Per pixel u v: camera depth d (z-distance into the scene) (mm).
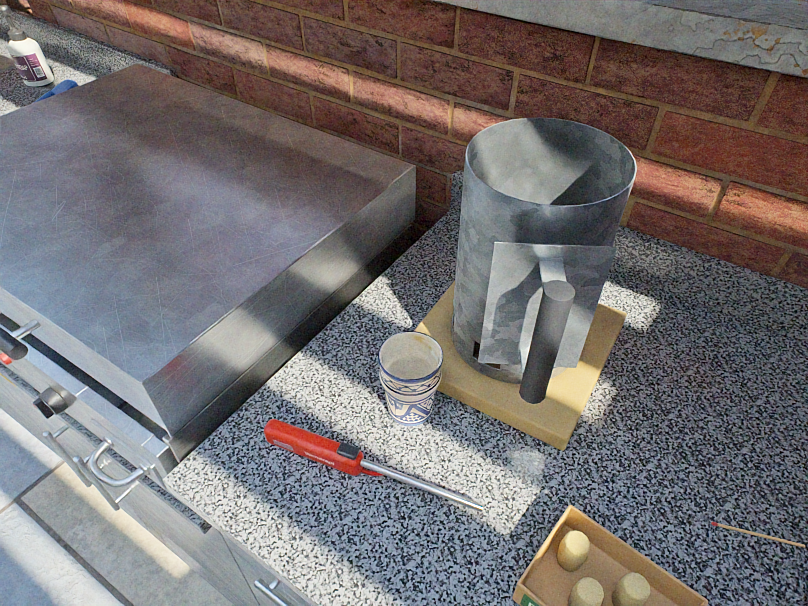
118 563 1540
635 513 675
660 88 781
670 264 904
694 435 748
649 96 795
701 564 635
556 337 564
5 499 1671
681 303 919
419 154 1094
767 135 744
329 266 870
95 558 1550
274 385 807
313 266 834
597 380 811
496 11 816
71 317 719
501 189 756
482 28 873
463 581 621
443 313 864
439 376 709
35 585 1506
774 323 866
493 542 650
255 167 965
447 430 754
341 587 617
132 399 719
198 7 1206
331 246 852
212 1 1172
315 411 775
